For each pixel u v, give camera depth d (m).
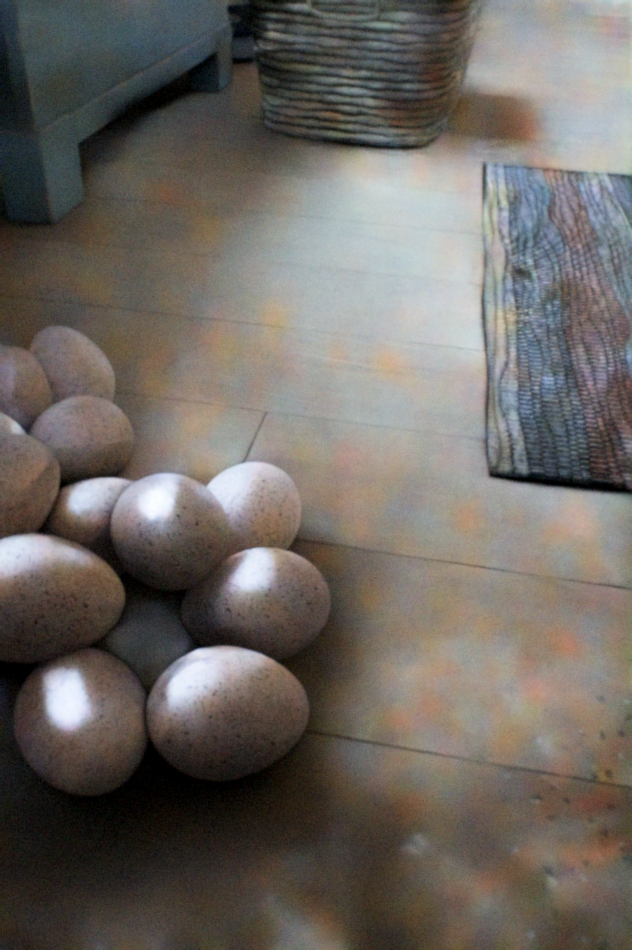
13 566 0.367
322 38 1.148
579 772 0.407
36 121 0.891
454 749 0.415
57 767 0.352
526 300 0.815
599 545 0.541
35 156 0.904
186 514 0.417
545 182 1.109
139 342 0.737
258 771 0.402
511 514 0.563
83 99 0.989
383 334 0.763
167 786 0.394
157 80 1.187
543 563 0.526
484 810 0.389
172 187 1.063
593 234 0.963
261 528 0.475
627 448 0.618
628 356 0.733
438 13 1.108
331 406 0.663
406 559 0.525
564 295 0.828
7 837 0.371
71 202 0.983
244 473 0.487
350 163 1.165
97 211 0.989
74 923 0.343
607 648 0.471
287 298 0.816
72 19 0.934
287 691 0.384
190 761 0.363
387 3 1.098
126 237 0.927
